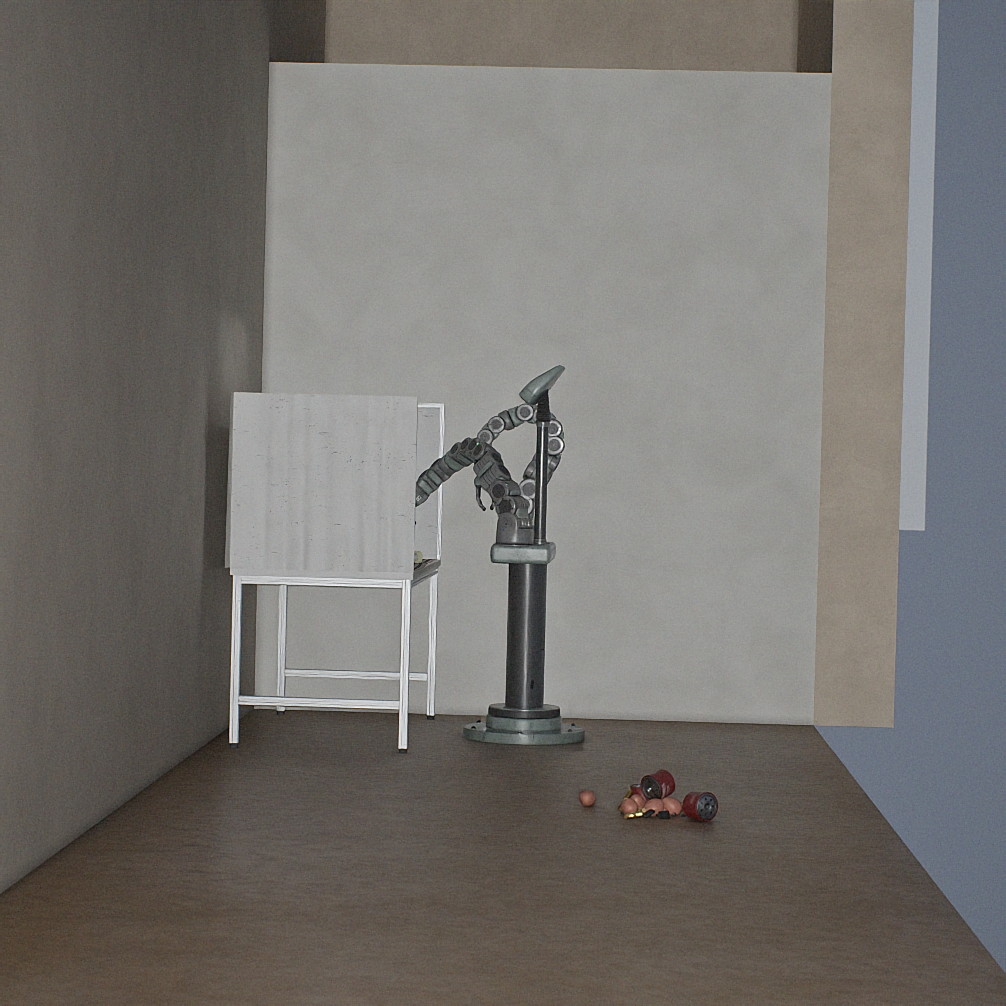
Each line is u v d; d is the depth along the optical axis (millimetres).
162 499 9417
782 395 11961
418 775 9771
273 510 10447
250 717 11696
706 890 7347
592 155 11972
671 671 12008
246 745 10603
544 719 11006
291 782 9473
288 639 12076
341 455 10427
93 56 7956
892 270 11929
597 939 6564
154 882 7245
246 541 10455
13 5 6880
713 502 11984
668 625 12004
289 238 12036
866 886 7487
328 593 12064
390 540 10435
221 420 10817
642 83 11956
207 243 10314
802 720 11989
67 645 7800
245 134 11303
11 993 5747
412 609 12050
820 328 11947
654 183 11963
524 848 8039
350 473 10437
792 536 11973
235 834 8175
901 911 7086
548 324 11996
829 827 8669
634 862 7818
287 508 10458
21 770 7219
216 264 10566
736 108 11941
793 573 11976
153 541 9251
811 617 11977
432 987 5926
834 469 11958
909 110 11910
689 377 11976
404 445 10415
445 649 12047
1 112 6777
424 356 12022
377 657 12061
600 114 11966
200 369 10221
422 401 12027
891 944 6598
